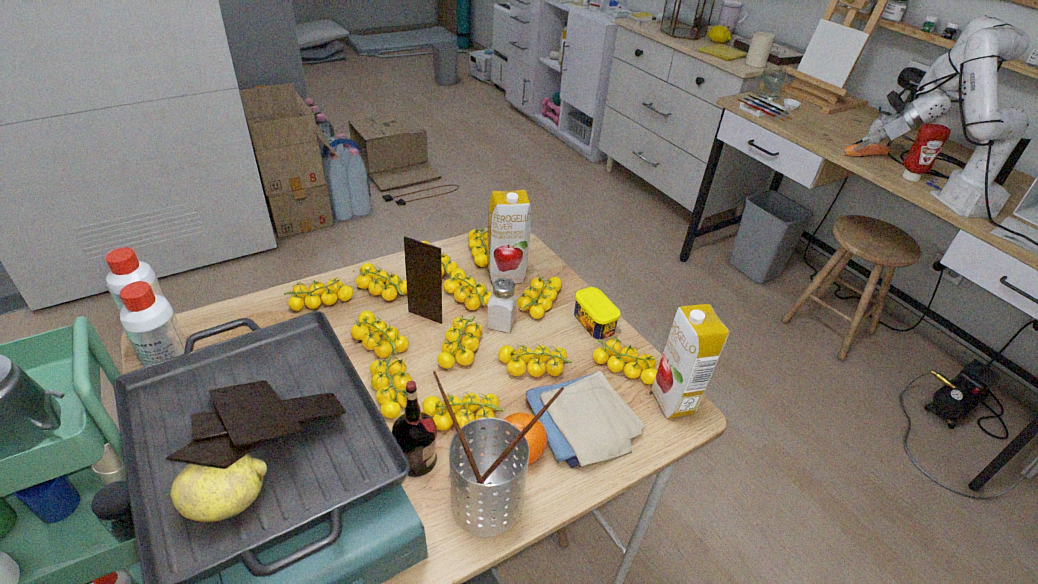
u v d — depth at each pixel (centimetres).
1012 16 168.4
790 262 256.9
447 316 107.3
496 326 104.3
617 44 268.8
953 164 175.8
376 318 105.6
